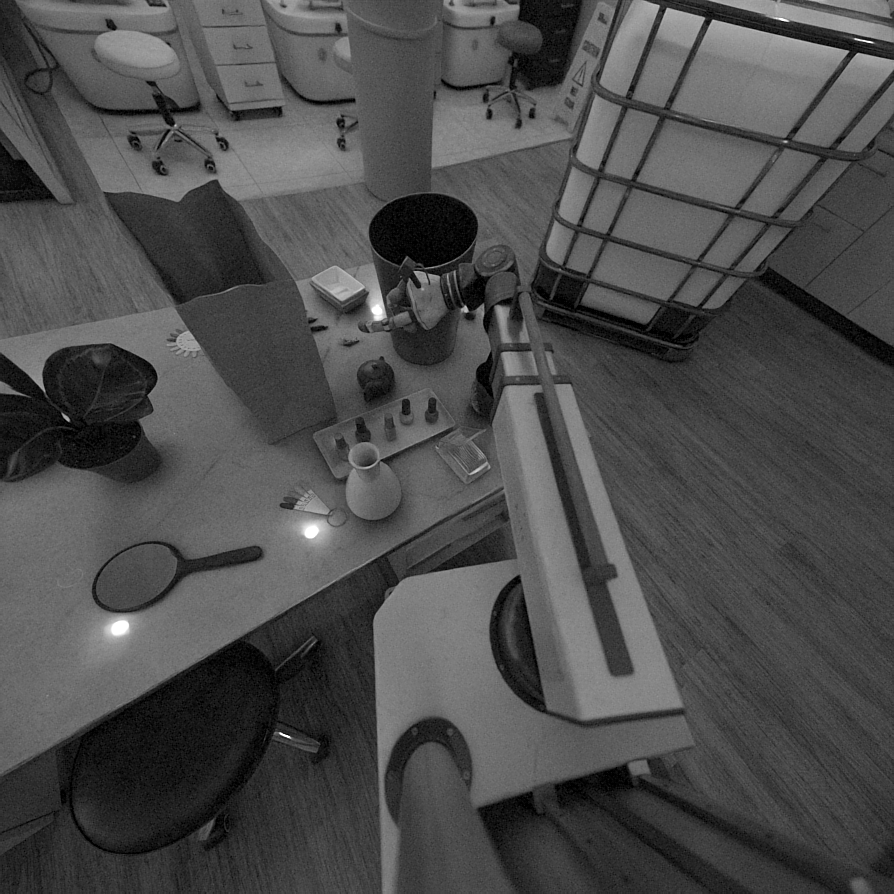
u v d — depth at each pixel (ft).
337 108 10.324
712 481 6.174
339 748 3.993
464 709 1.435
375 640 1.506
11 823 3.075
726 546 5.644
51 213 7.112
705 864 0.922
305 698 4.148
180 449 2.616
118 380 2.162
